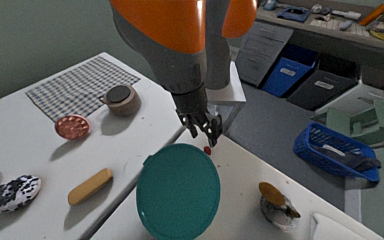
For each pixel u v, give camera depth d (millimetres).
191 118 282
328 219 256
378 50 958
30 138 377
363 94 1201
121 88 409
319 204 283
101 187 288
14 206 263
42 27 533
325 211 276
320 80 1333
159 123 411
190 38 155
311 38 1483
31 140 374
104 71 568
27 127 399
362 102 1246
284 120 1563
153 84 521
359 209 961
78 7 587
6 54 496
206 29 548
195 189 212
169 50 156
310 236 248
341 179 1180
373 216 882
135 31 148
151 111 439
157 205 199
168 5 126
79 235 255
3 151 354
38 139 376
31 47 537
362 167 1041
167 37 145
